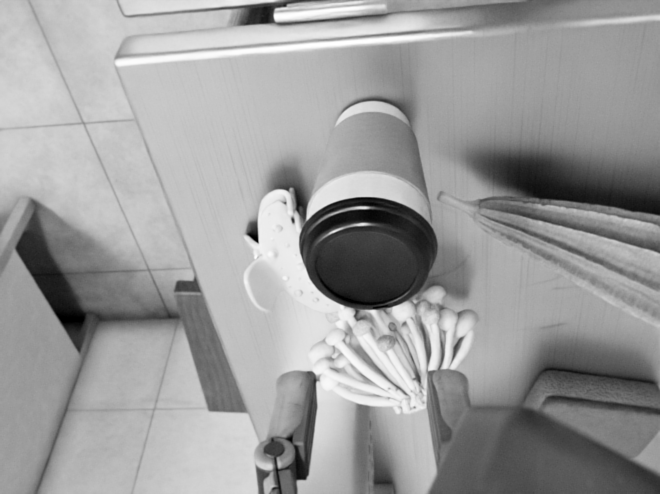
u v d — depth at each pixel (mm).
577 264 429
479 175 442
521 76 393
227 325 561
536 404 575
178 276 1669
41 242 1617
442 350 502
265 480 210
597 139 419
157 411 1597
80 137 1402
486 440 94
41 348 1537
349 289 361
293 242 457
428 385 243
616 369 570
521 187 447
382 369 504
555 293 513
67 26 1236
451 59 388
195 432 1548
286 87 407
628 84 392
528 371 579
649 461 663
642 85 392
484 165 437
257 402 635
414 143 391
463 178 445
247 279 455
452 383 239
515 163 434
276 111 419
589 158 428
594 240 421
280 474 207
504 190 449
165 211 1527
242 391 625
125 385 1657
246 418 1556
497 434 91
